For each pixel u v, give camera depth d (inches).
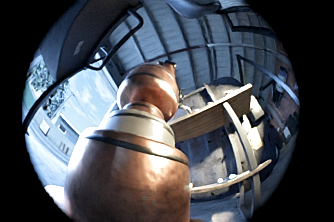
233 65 138.03
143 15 88.22
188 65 159.46
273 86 37.02
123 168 4.05
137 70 16.95
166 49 137.79
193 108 40.04
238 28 47.21
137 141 5.61
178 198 4.04
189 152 31.25
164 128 10.36
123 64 149.17
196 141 31.83
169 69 24.30
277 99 66.31
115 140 5.11
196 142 31.60
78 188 2.04
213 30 100.33
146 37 119.80
